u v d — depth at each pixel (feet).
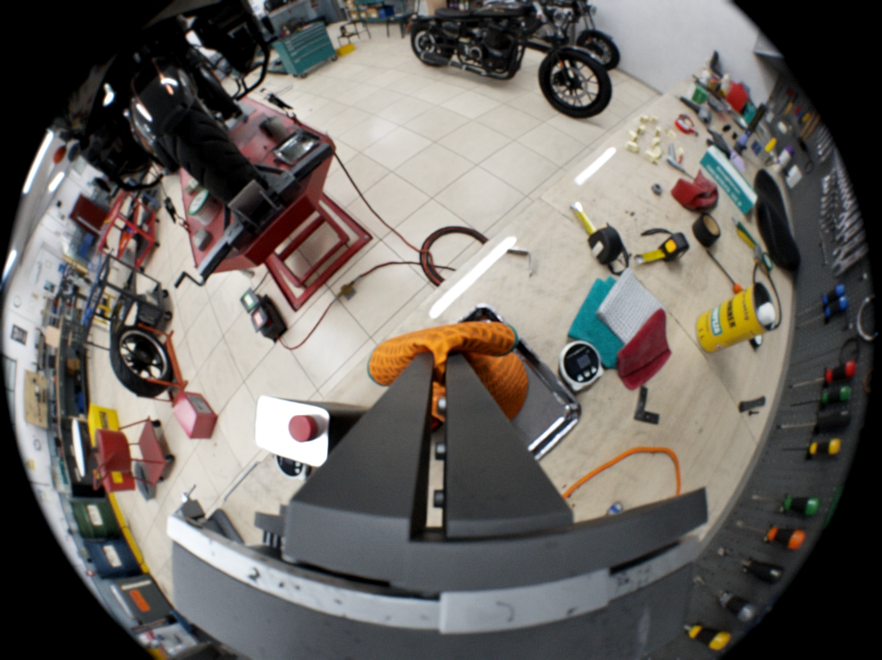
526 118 5.843
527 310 1.570
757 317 0.777
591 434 1.337
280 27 13.140
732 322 0.991
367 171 5.837
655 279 1.509
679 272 1.494
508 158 5.459
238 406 4.704
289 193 2.405
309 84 8.339
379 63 7.970
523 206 5.060
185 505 1.195
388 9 9.319
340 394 1.573
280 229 2.521
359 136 6.325
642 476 1.208
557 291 1.576
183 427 4.027
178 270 6.192
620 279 1.447
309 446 0.896
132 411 5.186
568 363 1.381
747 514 0.662
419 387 0.276
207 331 5.319
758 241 1.422
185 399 4.187
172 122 0.878
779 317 1.198
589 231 1.612
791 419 0.707
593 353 1.375
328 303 5.007
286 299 4.982
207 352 5.164
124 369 3.270
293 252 4.944
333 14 12.543
